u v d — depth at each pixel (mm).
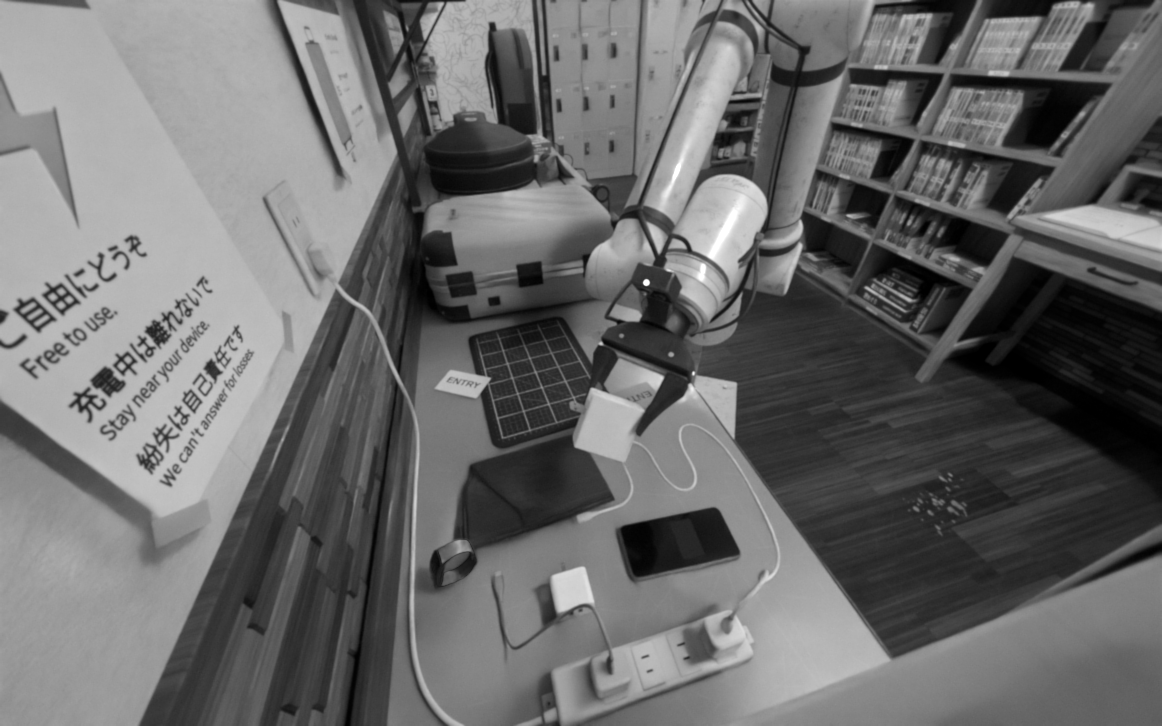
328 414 460
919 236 1913
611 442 435
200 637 234
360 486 508
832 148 2228
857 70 2032
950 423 1600
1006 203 1719
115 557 209
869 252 2090
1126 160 1407
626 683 384
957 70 1578
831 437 1565
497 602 496
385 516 527
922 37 1707
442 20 3346
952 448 1505
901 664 87
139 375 224
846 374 1846
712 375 1872
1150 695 81
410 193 1188
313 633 351
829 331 2112
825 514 1319
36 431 185
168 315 252
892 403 1695
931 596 1119
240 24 444
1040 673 85
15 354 170
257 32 481
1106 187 1463
